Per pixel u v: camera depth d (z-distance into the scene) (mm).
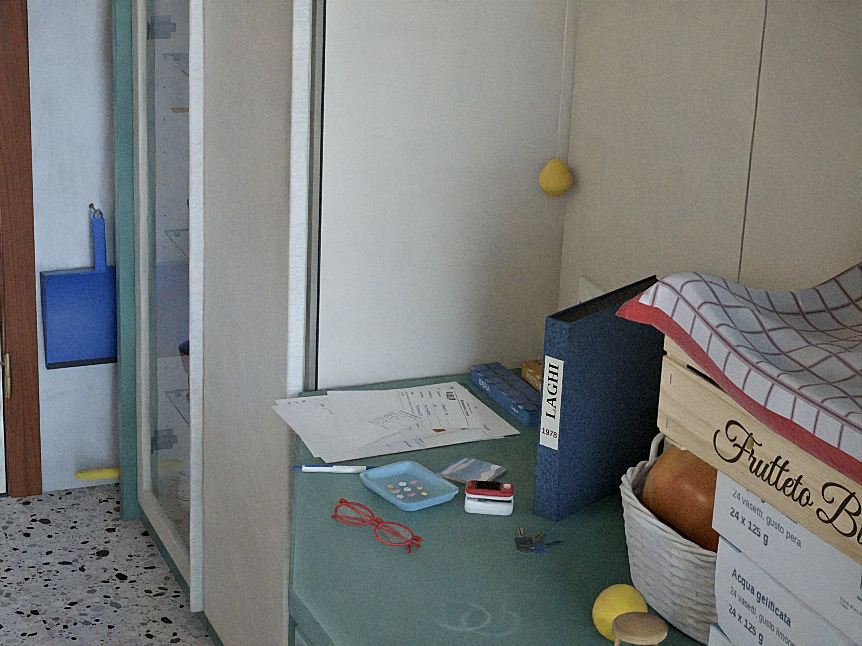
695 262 2534
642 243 2666
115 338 3939
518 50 2770
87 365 3926
